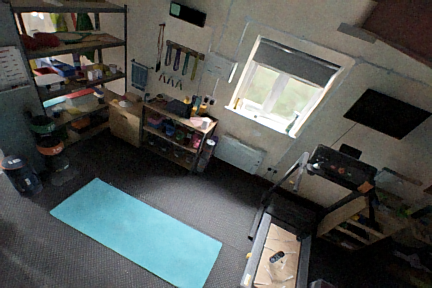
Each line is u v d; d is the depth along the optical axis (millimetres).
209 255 2207
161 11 2274
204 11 2104
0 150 1920
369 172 2064
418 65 1698
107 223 2192
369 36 1708
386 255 2659
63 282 1744
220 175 3149
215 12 2070
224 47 2229
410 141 2040
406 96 1848
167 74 2706
